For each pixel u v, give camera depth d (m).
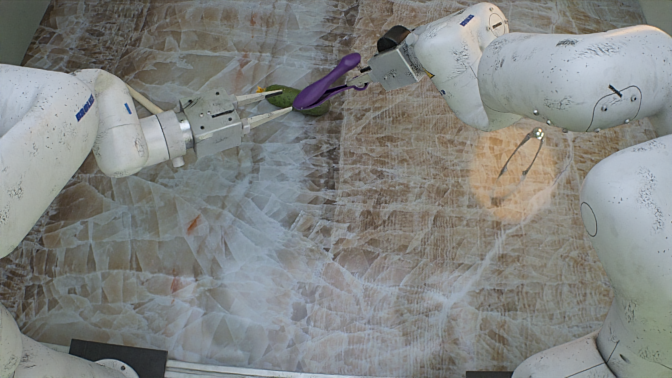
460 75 0.629
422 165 1.004
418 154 1.016
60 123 0.392
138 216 0.966
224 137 0.805
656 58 0.382
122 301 0.890
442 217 0.953
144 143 0.691
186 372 0.809
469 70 0.627
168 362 0.812
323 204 0.970
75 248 0.937
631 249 0.318
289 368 0.835
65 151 0.401
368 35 1.161
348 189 0.984
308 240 0.938
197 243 0.939
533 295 0.881
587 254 0.912
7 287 0.901
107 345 0.818
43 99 0.384
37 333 0.862
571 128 0.411
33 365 0.514
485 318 0.865
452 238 0.934
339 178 0.995
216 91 0.818
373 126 1.047
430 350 0.843
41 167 0.372
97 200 0.983
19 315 0.877
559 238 0.928
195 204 0.975
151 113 1.075
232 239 0.942
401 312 0.874
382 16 1.189
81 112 0.419
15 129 0.353
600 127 0.403
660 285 0.311
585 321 0.855
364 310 0.878
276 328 0.866
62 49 1.173
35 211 0.375
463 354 0.839
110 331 0.865
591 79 0.376
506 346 0.842
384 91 1.087
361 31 1.168
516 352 0.836
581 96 0.381
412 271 0.907
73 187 0.997
